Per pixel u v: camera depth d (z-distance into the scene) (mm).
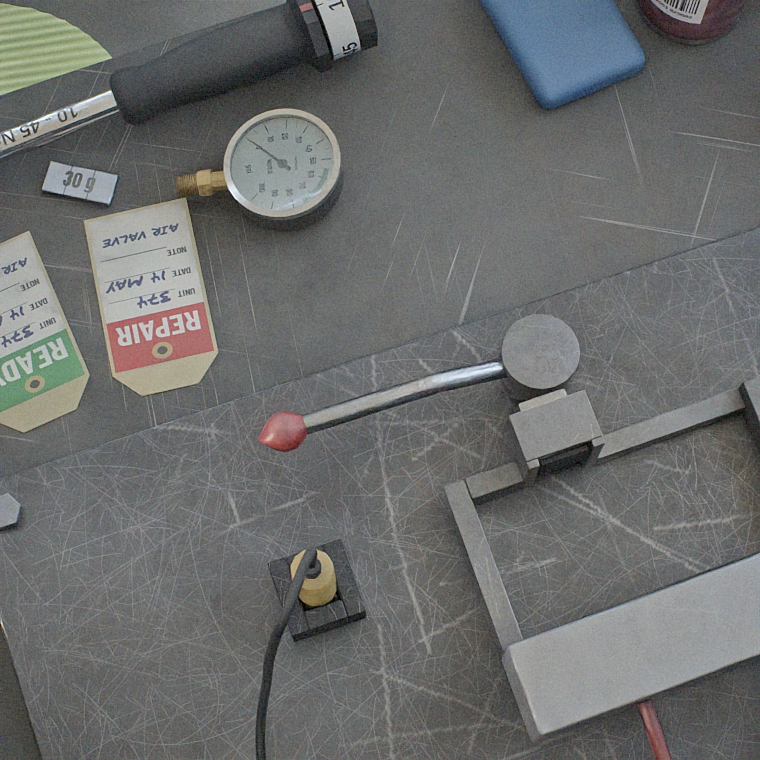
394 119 922
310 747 809
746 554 836
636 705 801
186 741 810
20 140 895
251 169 886
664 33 933
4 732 823
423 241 900
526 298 890
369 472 850
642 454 852
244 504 846
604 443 807
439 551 838
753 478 848
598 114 923
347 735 811
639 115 922
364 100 926
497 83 929
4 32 1452
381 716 814
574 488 847
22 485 849
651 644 774
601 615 778
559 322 830
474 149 916
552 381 821
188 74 892
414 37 937
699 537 839
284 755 808
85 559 837
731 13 910
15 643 825
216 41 894
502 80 929
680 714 813
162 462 852
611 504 845
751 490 846
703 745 808
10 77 1439
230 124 922
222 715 814
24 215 906
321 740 810
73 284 894
